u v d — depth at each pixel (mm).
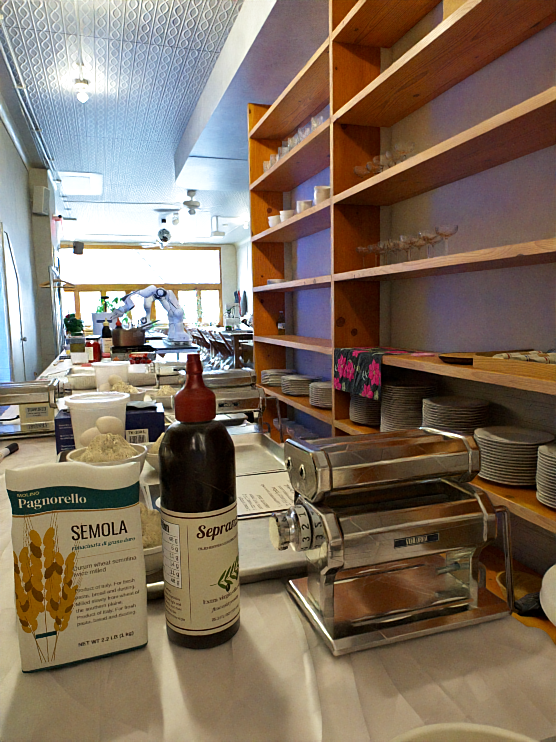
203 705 438
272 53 3651
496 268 2228
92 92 5080
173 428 503
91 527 480
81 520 477
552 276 2009
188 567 497
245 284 16271
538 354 1811
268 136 4420
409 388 2537
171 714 429
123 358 3427
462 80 2396
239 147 5751
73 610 480
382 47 2942
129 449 949
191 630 505
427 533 530
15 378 5390
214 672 478
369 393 2651
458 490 585
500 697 440
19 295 5992
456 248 2536
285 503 872
